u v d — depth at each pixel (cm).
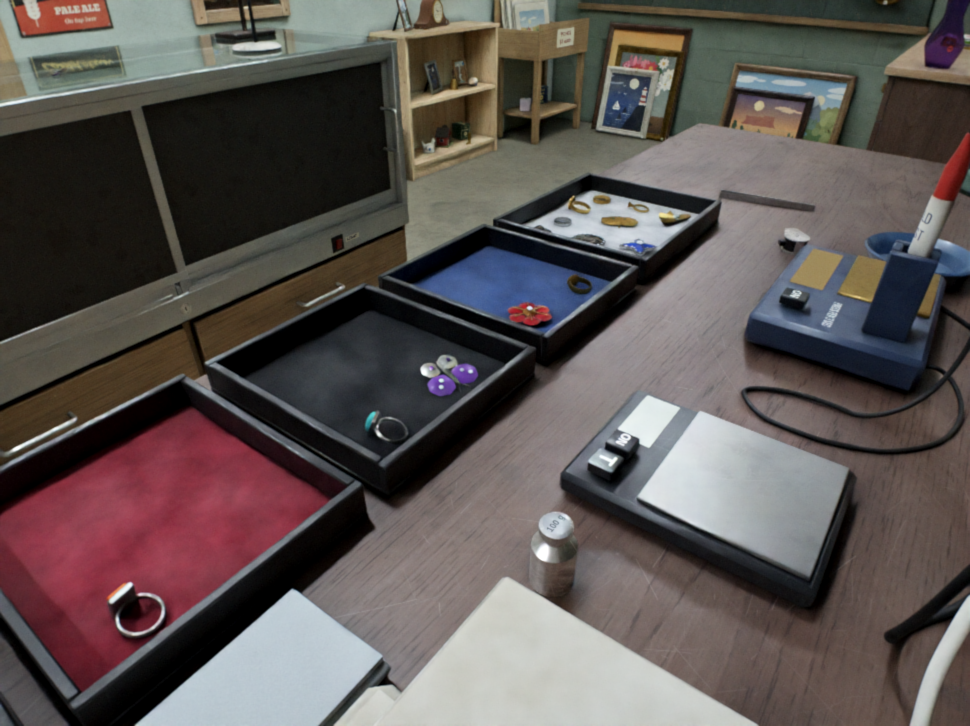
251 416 37.1
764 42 396.4
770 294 49.1
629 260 56.5
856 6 357.8
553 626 15.2
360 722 20.3
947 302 54.6
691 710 13.5
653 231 66.3
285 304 164.4
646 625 28.4
